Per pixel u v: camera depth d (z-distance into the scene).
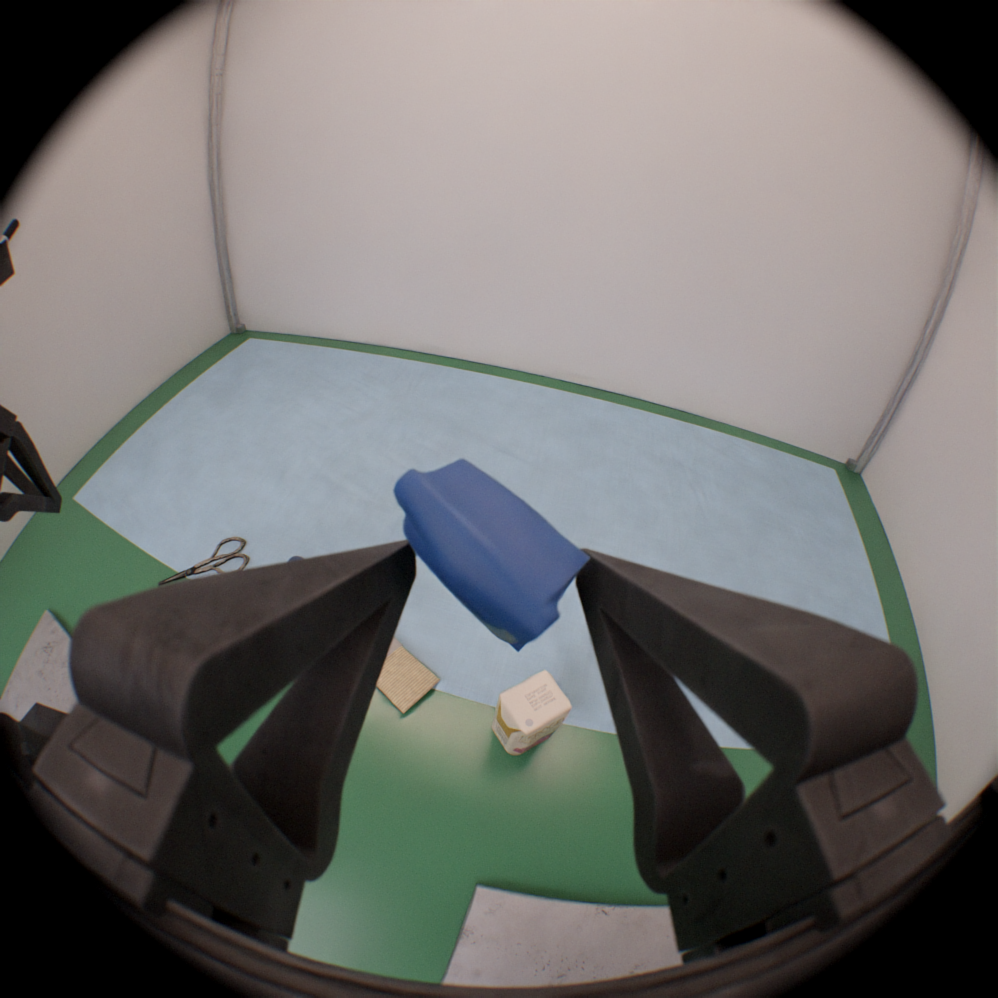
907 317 0.469
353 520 0.488
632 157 0.477
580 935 0.189
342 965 0.152
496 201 0.572
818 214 0.436
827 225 0.441
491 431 0.632
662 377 0.704
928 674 0.353
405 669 0.356
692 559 0.493
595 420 0.679
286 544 0.451
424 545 0.082
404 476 0.082
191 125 0.444
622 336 0.675
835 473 0.662
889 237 0.402
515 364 0.762
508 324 0.713
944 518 0.408
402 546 0.092
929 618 0.392
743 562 0.495
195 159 0.507
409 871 0.234
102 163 0.306
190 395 0.645
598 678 0.379
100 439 0.538
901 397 0.548
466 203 0.583
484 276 0.663
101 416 0.529
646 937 0.183
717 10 0.262
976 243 0.288
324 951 0.159
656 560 0.488
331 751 0.056
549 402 0.702
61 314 0.371
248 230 0.669
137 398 0.613
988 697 0.218
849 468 0.675
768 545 0.519
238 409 0.623
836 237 0.447
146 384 0.628
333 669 0.070
